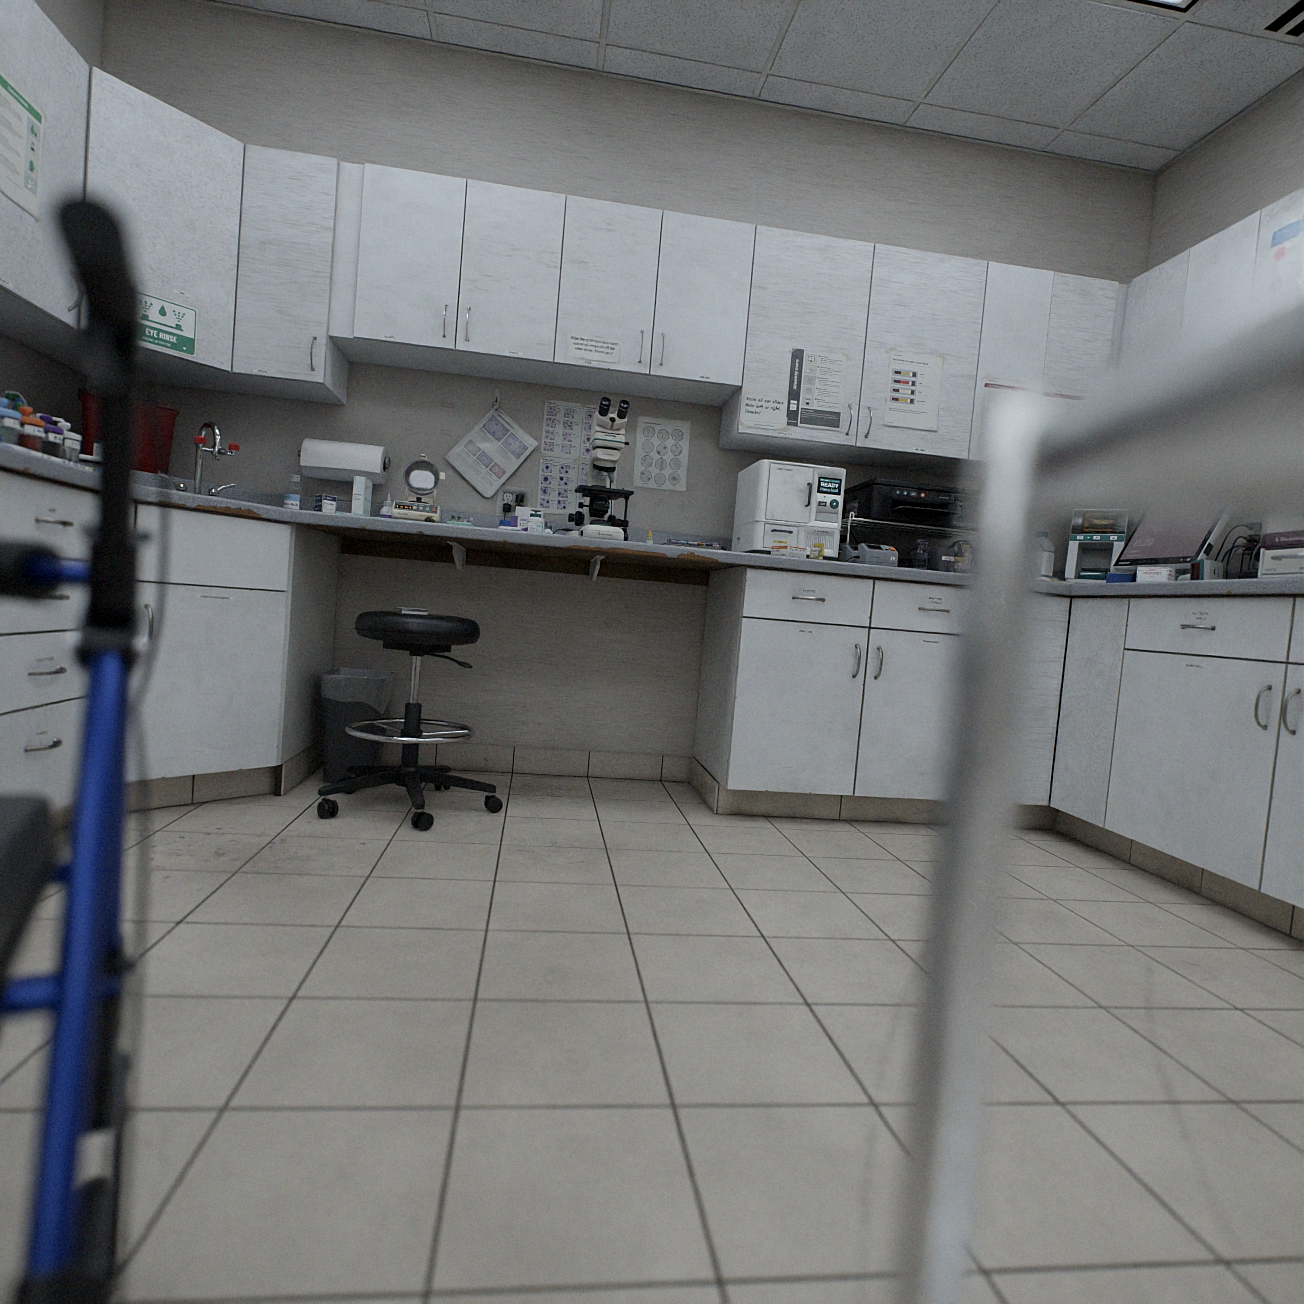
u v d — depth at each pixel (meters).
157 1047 1.183
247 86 2.949
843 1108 1.175
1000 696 0.234
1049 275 3.088
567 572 3.188
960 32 2.736
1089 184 3.432
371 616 2.417
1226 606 2.220
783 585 2.718
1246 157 3.014
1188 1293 0.889
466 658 3.182
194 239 2.569
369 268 2.741
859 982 1.596
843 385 2.996
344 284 2.751
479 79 3.061
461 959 1.550
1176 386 0.154
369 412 3.076
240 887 1.815
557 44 2.963
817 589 2.736
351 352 2.936
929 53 2.848
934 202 3.341
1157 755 2.423
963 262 3.036
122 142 2.389
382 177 2.729
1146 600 2.515
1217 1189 1.066
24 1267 0.403
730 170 3.215
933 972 0.244
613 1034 1.325
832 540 2.871
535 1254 0.867
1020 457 0.231
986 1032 0.240
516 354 2.825
